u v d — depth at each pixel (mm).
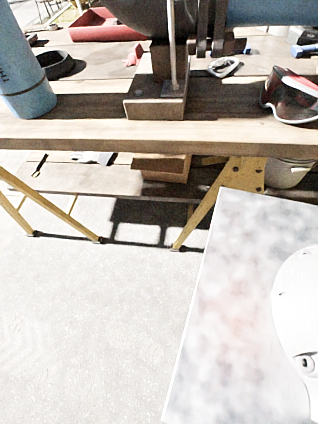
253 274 337
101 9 829
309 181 938
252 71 547
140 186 1009
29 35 797
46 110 522
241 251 360
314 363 261
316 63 543
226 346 289
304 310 250
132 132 455
